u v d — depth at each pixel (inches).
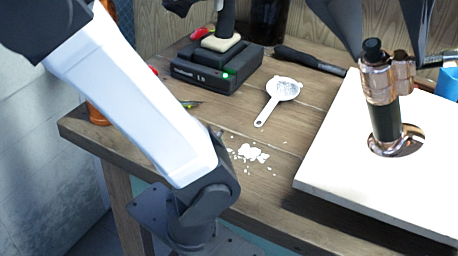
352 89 27.60
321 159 21.16
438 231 17.14
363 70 12.68
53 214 49.55
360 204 18.64
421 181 20.05
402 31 34.60
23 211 43.63
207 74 29.86
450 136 23.69
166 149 14.08
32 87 39.56
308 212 21.15
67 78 11.09
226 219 21.99
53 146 45.67
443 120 25.20
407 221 17.74
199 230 17.39
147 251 36.11
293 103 30.03
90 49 10.59
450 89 28.38
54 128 45.00
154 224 19.33
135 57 12.36
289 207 21.39
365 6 35.21
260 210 21.10
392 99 13.39
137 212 19.87
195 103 28.24
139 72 12.15
